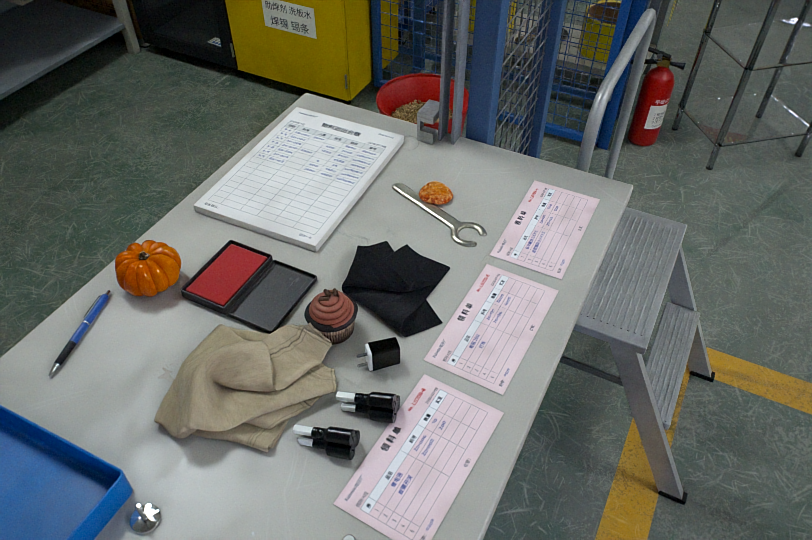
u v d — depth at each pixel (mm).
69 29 3049
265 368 793
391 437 767
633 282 1513
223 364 789
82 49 2941
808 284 2167
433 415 787
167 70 3100
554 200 1056
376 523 698
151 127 2784
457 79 1074
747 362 1954
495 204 1052
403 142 1167
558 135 2684
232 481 732
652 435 1549
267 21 2740
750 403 1860
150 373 831
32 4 3219
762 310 2092
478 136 1168
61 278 2191
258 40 2826
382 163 1108
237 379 790
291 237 982
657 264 1553
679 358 1666
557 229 1009
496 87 1114
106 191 2498
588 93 2806
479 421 781
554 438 1784
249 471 740
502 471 740
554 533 1609
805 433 1796
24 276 2198
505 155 1140
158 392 812
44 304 2114
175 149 2679
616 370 1935
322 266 958
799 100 2909
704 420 1822
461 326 880
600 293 1491
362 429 776
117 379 825
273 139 1152
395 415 776
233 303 899
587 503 1660
